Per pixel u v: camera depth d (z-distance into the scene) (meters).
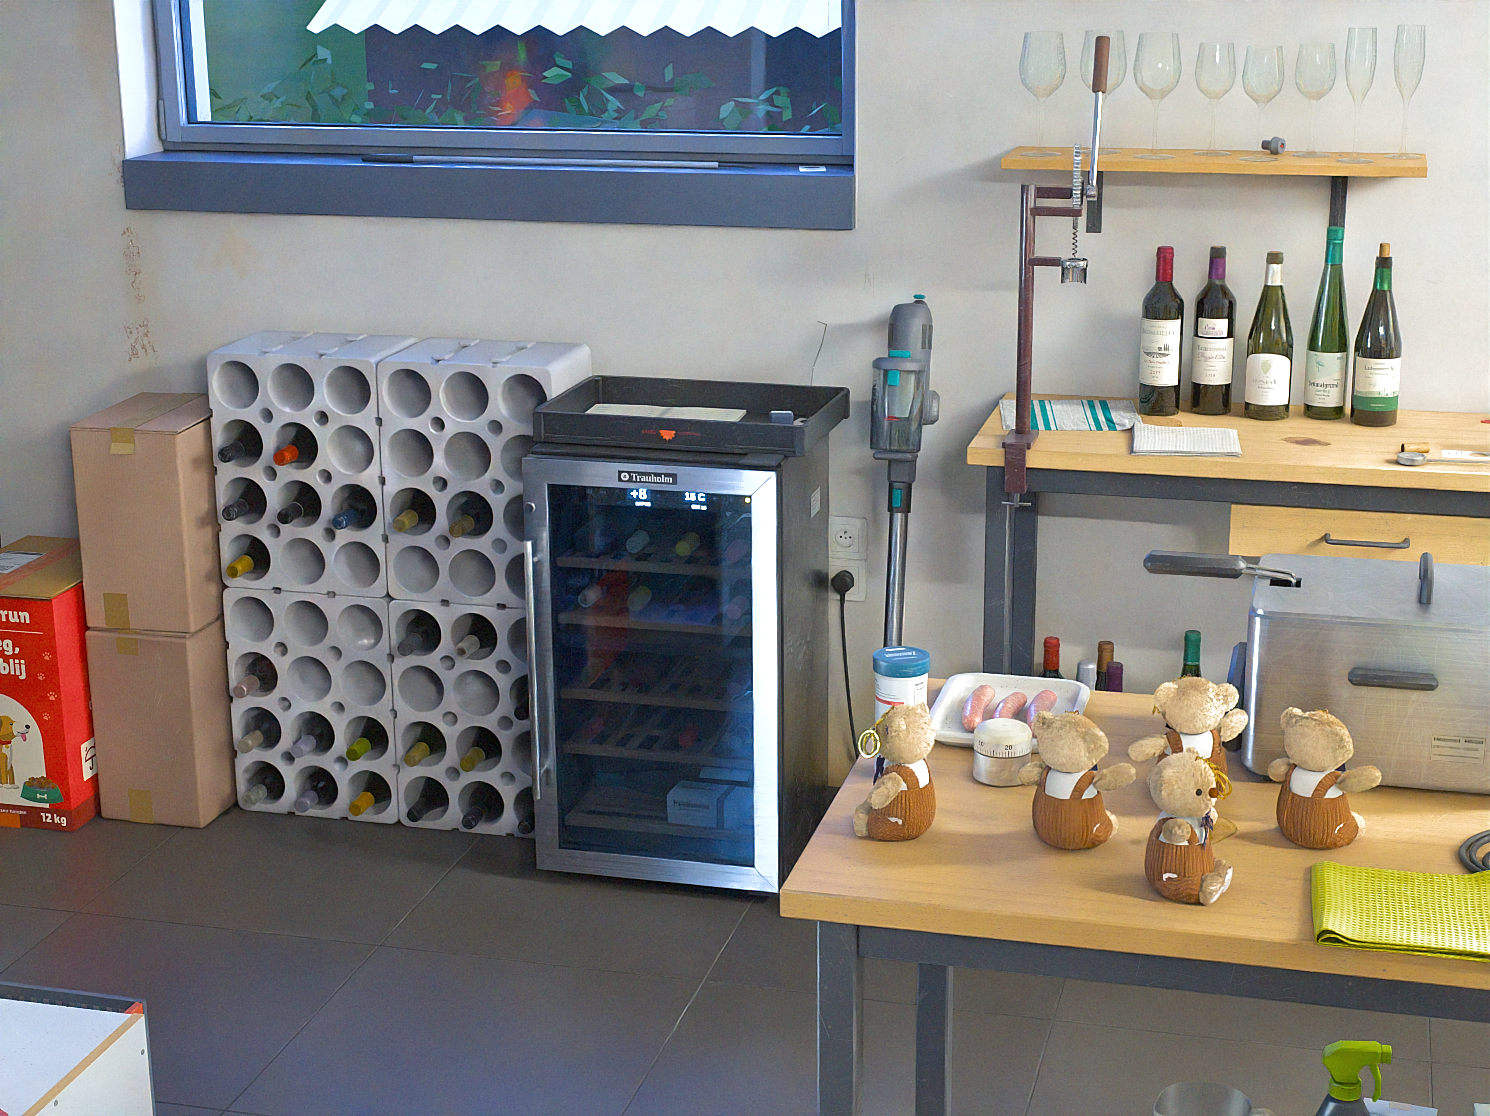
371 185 4.649
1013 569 4.471
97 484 4.614
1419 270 4.204
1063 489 4.041
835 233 4.457
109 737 4.760
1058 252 4.359
